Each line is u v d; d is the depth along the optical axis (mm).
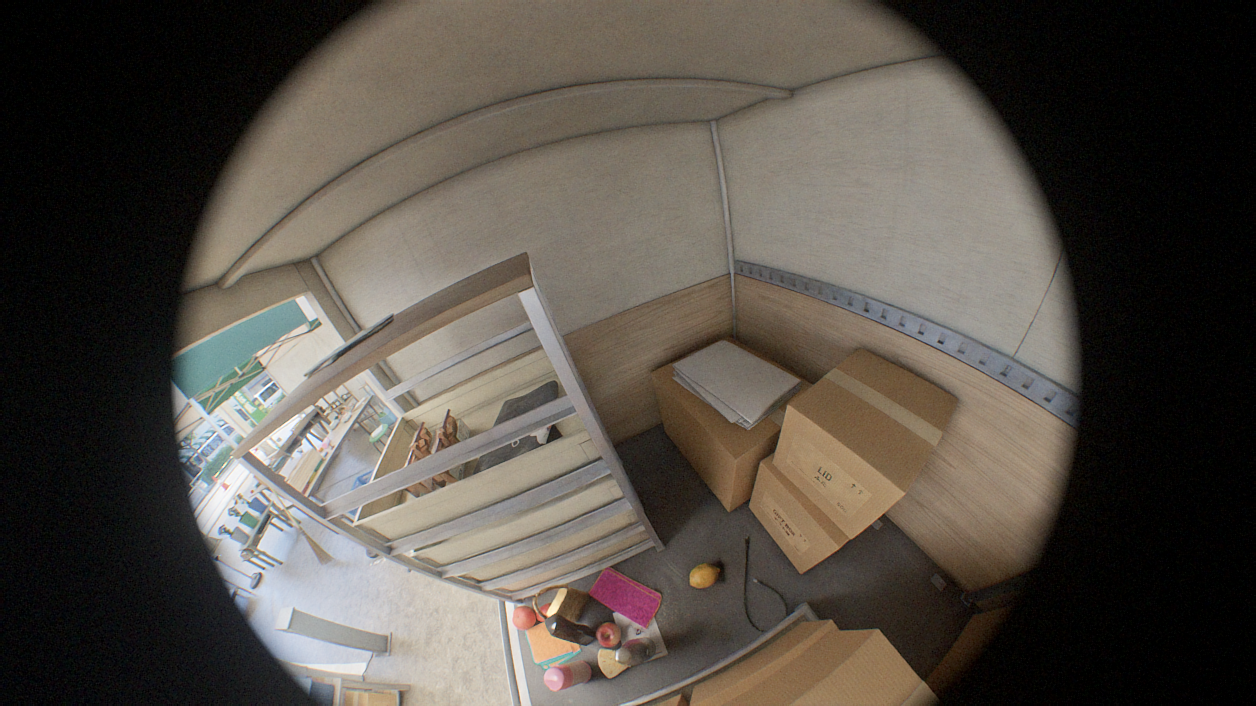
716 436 699
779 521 641
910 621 350
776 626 459
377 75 111
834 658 200
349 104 122
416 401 772
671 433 1130
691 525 845
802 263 663
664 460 1106
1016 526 208
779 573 625
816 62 241
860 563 546
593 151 608
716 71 307
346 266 494
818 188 493
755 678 288
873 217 406
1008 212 155
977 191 189
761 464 644
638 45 213
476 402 721
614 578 743
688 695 386
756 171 634
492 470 396
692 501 920
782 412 694
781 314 836
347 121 142
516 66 200
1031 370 185
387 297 589
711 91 371
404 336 226
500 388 730
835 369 521
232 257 164
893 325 460
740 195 746
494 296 247
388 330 308
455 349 752
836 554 600
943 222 272
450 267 631
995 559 244
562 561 627
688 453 1014
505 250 670
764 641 433
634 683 470
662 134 636
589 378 995
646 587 701
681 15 156
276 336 1245
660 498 965
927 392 380
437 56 130
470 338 755
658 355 1062
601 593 708
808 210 555
